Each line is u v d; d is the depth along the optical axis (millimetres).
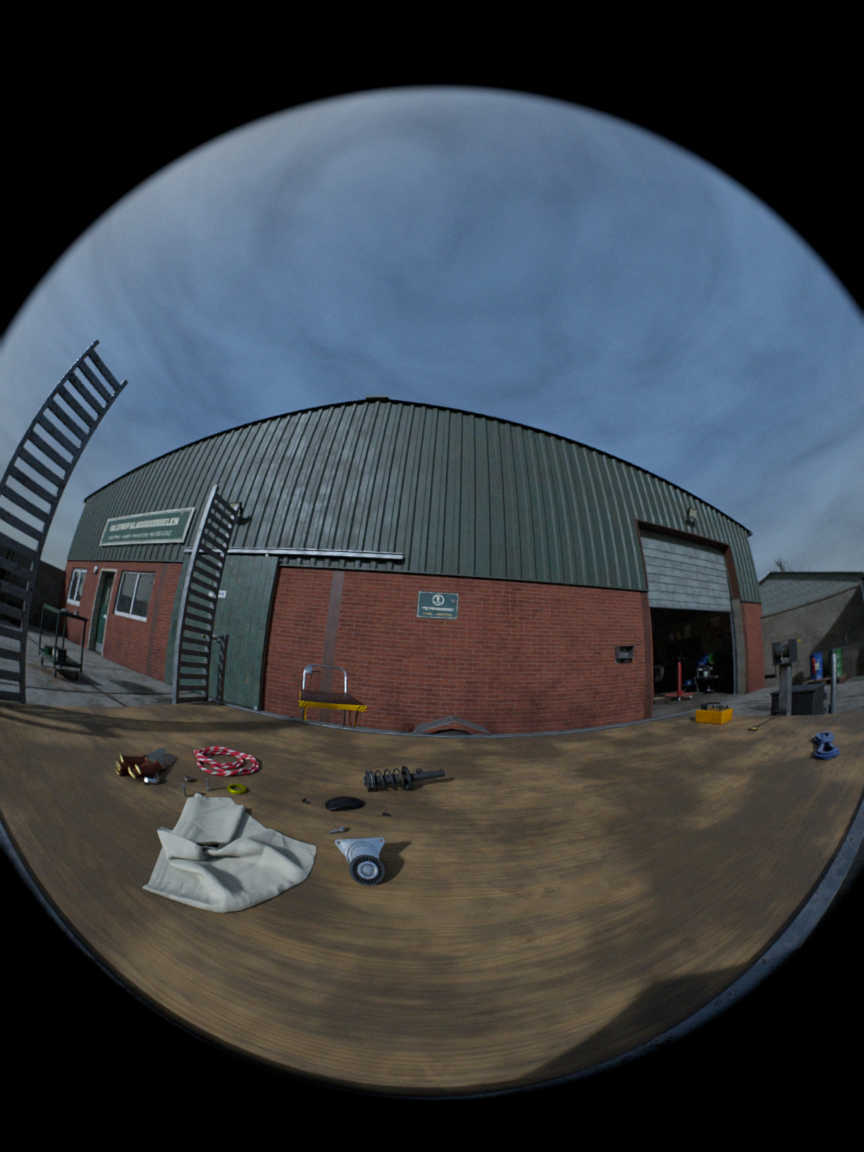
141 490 4619
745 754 607
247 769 680
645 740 1201
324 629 4137
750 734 781
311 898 258
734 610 4910
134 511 4434
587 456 5272
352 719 3834
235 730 1073
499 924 235
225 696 3648
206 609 1542
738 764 559
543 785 826
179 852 213
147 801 310
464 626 4271
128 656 3656
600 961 114
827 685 1933
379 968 140
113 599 3899
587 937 169
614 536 4804
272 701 3800
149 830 232
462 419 5312
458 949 186
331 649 4072
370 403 5346
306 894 264
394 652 4118
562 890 297
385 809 645
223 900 168
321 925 202
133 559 4157
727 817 321
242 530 4462
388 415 5238
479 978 128
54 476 343
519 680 4109
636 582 4632
